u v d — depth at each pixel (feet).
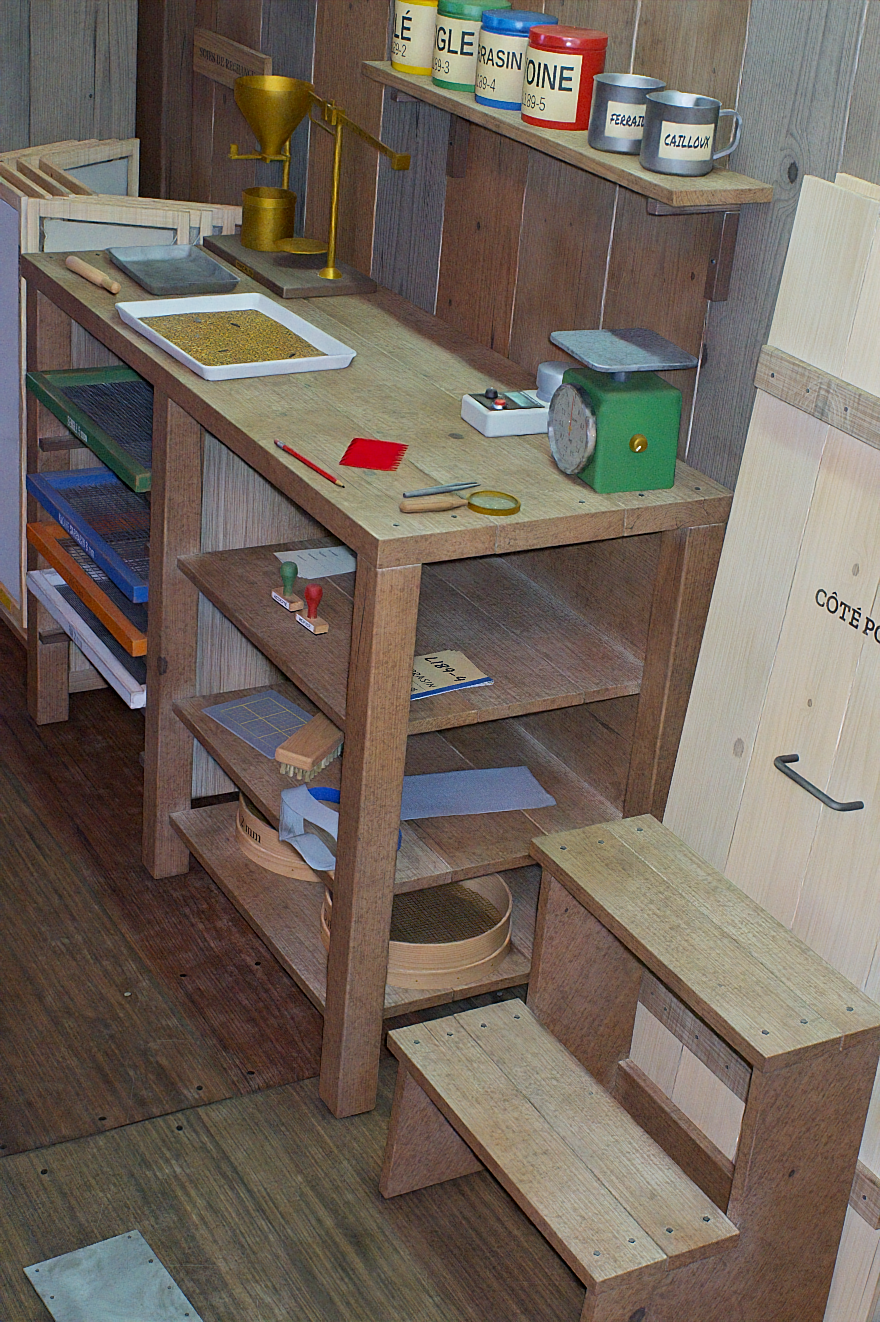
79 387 11.291
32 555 11.804
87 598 10.845
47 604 11.459
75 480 11.547
